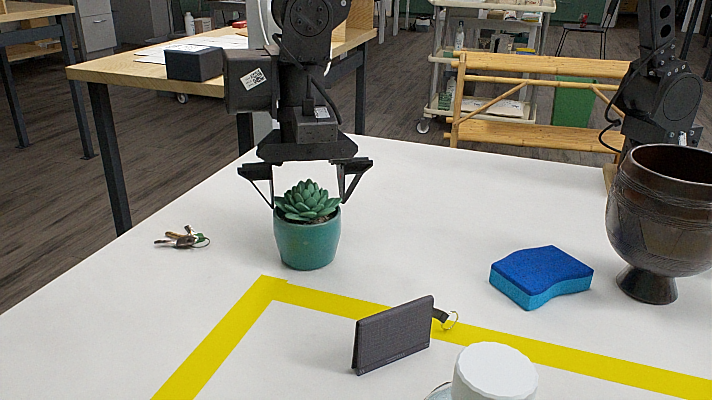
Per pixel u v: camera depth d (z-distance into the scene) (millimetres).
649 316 577
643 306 593
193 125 3787
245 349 515
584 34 8276
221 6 4388
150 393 462
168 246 682
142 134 3588
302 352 513
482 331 547
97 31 5594
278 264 651
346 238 712
